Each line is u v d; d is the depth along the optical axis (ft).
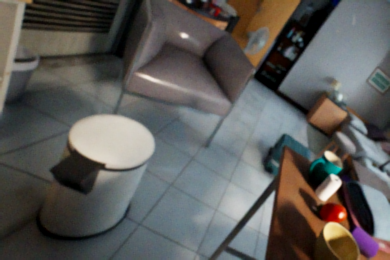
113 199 2.458
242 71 4.933
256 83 12.325
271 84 12.794
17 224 2.371
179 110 6.011
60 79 4.179
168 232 3.292
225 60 5.137
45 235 2.416
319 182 2.417
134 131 2.635
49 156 3.035
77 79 4.445
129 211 3.150
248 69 4.909
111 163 2.153
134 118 4.676
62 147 3.232
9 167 2.702
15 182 2.623
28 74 3.218
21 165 2.779
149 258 2.843
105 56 5.636
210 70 5.386
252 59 11.712
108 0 4.855
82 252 2.477
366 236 1.864
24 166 2.788
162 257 2.955
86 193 2.151
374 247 1.818
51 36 4.226
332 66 12.557
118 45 5.902
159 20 3.720
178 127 5.442
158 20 3.642
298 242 1.584
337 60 12.442
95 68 5.053
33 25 3.886
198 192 4.309
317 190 2.290
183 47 5.303
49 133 3.275
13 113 3.211
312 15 11.924
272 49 13.183
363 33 11.929
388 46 12.186
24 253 2.246
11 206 2.452
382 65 13.614
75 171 1.924
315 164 2.480
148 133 2.787
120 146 2.342
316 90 13.034
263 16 10.955
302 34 12.845
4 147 2.833
